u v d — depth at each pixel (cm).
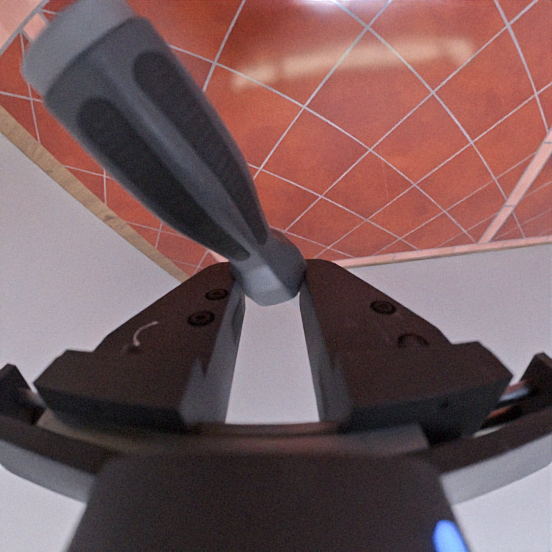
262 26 14.6
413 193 31.7
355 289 8.3
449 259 47.0
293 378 46.4
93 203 33.2
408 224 38.3
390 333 5.9
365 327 6.2
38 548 14.5
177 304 7.7
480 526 23.7
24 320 22.6
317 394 6.6
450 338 40.6
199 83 19.1
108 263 38.1
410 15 12.4
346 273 9.6
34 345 23.4
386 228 39.6
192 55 16.6
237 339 9.3
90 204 33.3
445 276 45.8
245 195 5.9
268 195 33.6
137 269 45.2
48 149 22.8
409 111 20.8
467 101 18.2
